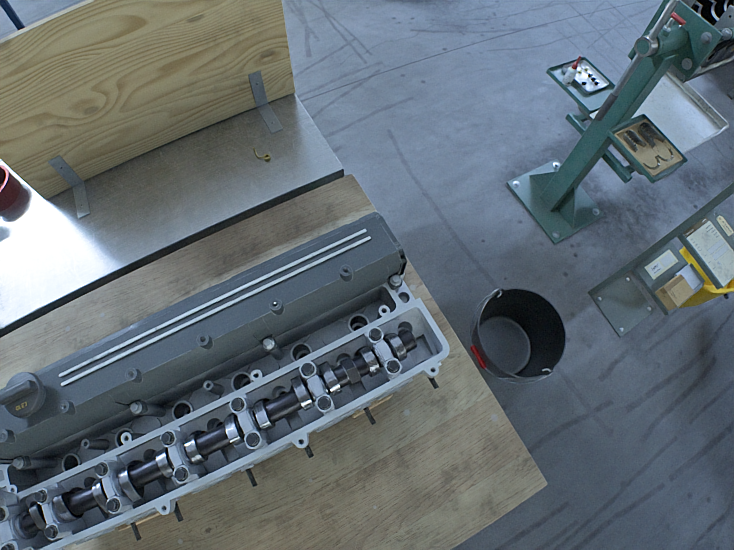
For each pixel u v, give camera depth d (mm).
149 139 853
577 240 1766
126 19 613
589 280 1685
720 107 2199
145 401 477
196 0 650
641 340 1574
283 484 585
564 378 1513
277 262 494
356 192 801
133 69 698
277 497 577
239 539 550
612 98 1160
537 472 592
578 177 1574
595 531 1276
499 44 2327
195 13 670
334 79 2163
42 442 423
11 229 797
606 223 1807
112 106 738
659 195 1884
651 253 1262
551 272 1699
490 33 2371
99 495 412
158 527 551
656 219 1823
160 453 439
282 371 495
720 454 1367
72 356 446
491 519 565
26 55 563
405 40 2316
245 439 439
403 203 1832
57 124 700
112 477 420
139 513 421
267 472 592
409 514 569
